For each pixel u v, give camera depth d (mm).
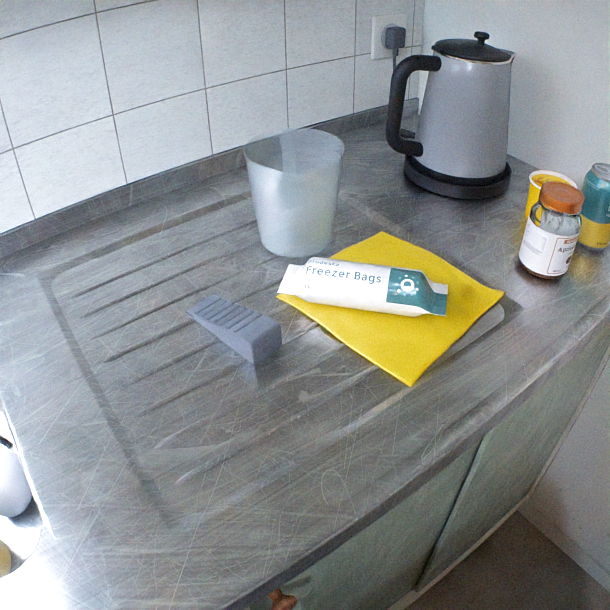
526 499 1222
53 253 702
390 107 746
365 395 518
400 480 436
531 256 631
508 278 645
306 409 503
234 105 812
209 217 772
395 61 927
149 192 799
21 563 489
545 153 860
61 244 718
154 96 721
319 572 580
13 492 507
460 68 693
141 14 639
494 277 647
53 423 481
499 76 695
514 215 761
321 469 447
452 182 792
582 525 1122
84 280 663
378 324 590
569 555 1198
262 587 373
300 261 685
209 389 525
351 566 646
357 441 469
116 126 711
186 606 351
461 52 686
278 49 800
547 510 1215
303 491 431
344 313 603
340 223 753
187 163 820
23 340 569
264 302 625
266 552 389
